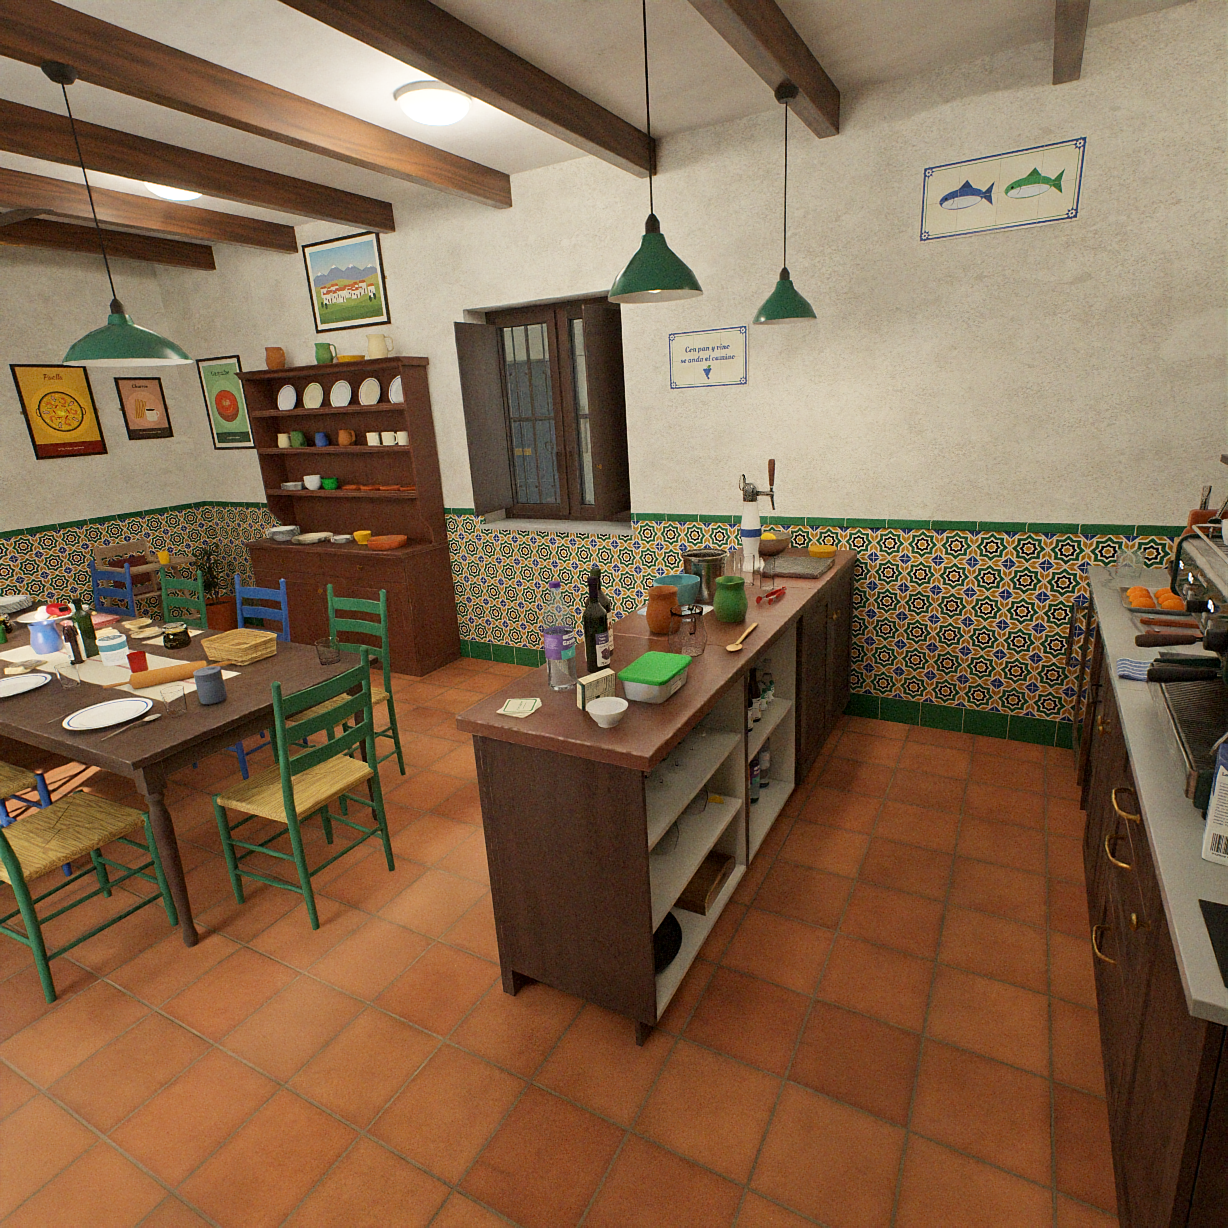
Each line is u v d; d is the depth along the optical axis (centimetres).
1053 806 305.3
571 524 462.8
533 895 207.5
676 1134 180.1
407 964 239.7
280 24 240.7
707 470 401.0
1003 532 338.7
